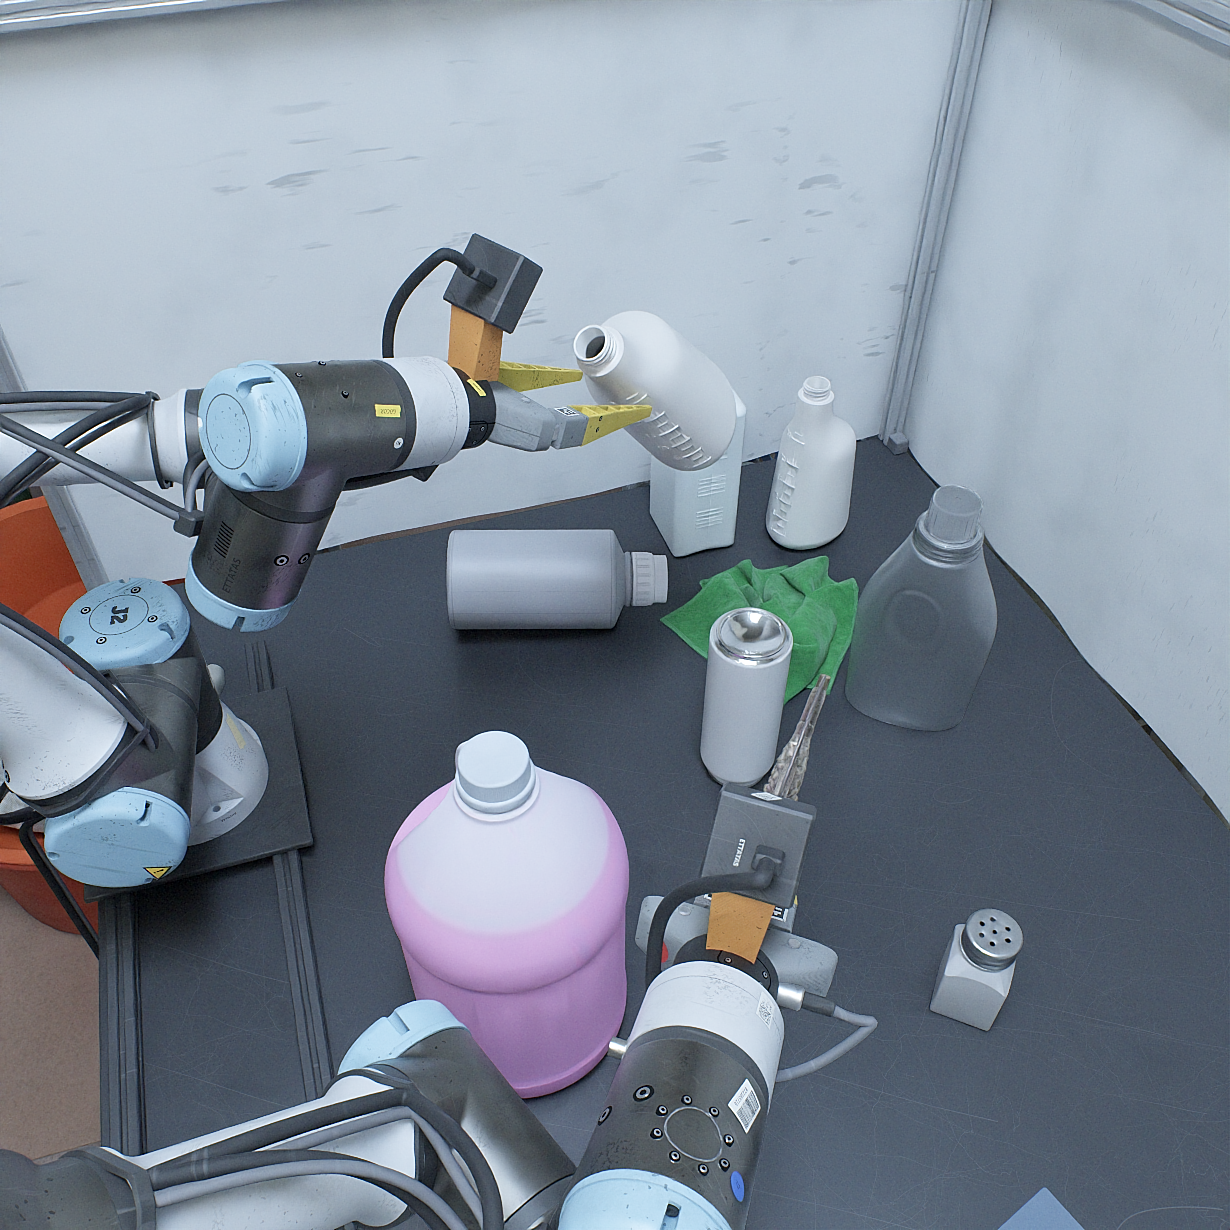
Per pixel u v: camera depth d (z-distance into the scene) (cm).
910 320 123.5
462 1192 40.1
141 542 114.7
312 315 104.1
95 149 88.4
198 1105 79.5
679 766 101.0
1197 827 96.0
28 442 57.3
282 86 90.0
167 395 104.3
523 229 104.6
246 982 86.3
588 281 110.3
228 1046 82.6
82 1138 149.7
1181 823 96.3
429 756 101.9
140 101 87.1
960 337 119.0
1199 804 97.7
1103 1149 77.1
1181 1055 81.8
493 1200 38.1
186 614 84.2
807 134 107.5
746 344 121.6
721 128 104.1
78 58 83.8
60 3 78.9
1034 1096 79.7
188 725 80.2
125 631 80.8
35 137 86.5
